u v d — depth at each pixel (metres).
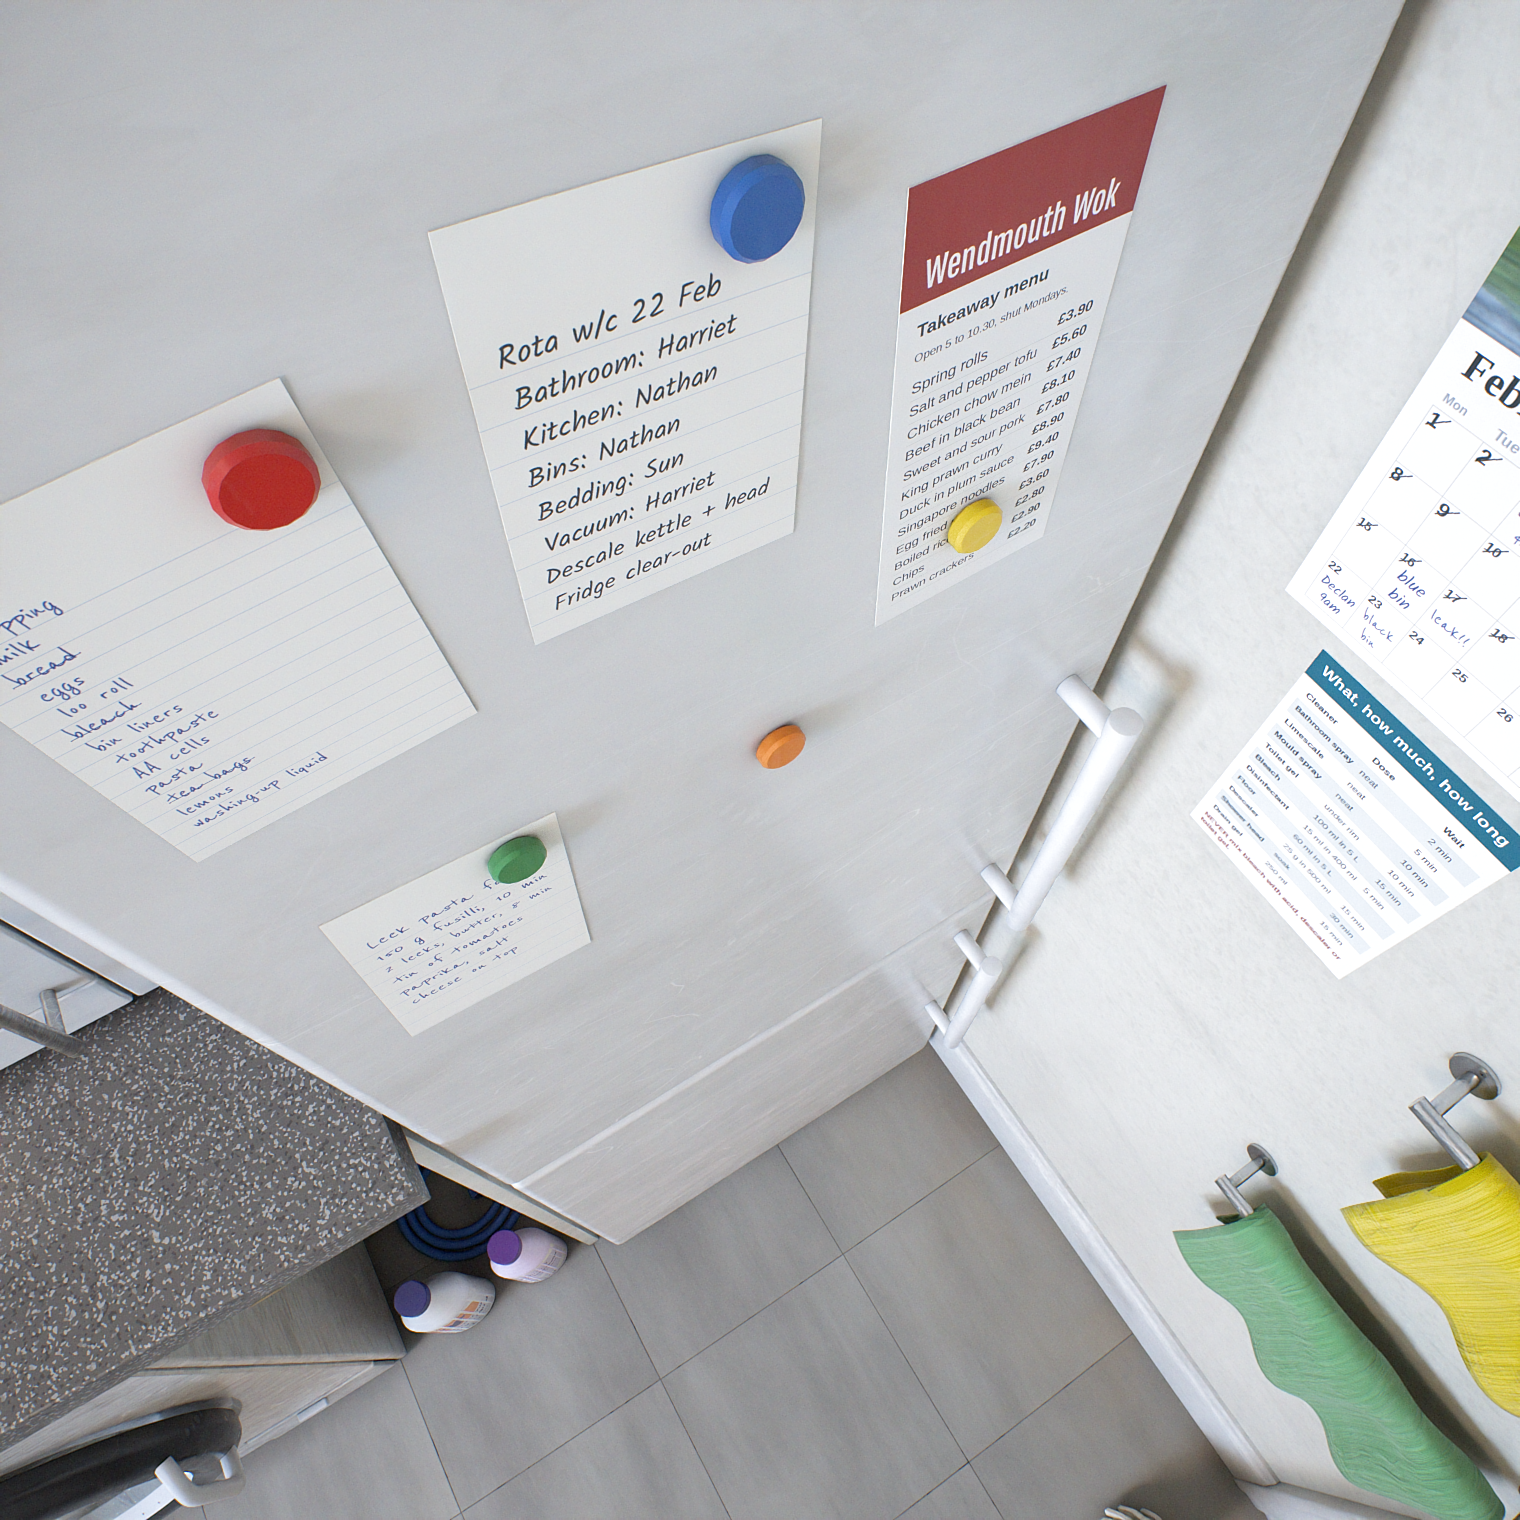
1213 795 0.703
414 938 0.451
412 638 0.311
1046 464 0.438
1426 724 0.518
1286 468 0.520
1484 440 0.414
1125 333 0.396
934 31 0.249
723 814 0.530
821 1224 1.476
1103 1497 1.297
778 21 0.226
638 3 0.207
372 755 0.342
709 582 0.373
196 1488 0.915
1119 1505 1.292
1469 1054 0.598
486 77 0.202
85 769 0.279
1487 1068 0.588
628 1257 1.458
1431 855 0.555
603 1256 1.459
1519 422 0.398
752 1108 1.178
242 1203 0.661
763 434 0.328
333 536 0.267
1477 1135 0.625
